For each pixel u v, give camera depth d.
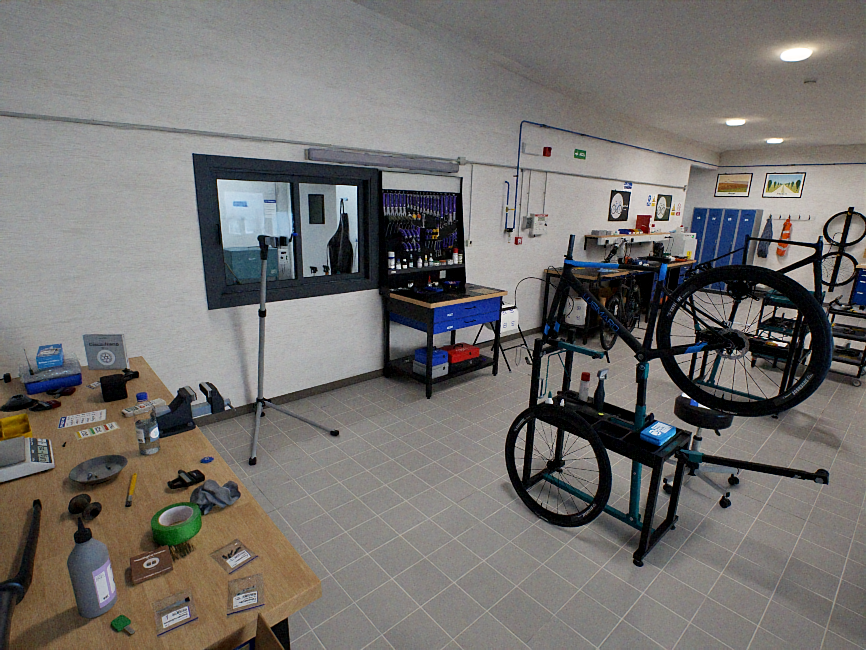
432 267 4.573
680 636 1.886
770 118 6.208
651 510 2.198
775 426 3.779
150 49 2.809
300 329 3.918
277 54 3.317
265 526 1.207
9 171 2.500
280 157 3.493
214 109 3.120
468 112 4.674
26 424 1.636
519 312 6.002
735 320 7.443
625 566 2.256
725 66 4.456
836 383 4.781
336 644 1.815
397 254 4.362
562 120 5.755
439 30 4.127
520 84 5.103
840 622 1.960
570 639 1.864
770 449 3.408
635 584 2.148
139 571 1.018
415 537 2.417
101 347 2.216
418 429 3.572
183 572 1.049
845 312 4.595
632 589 2.119
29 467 1.371
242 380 3.666
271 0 3.211
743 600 2.068
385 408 3.917
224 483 1.383
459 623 1.924
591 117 6.171
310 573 1.059
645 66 4.640
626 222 7.474
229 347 3.540
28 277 2.651
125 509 1.253
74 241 2.761
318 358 4.099
